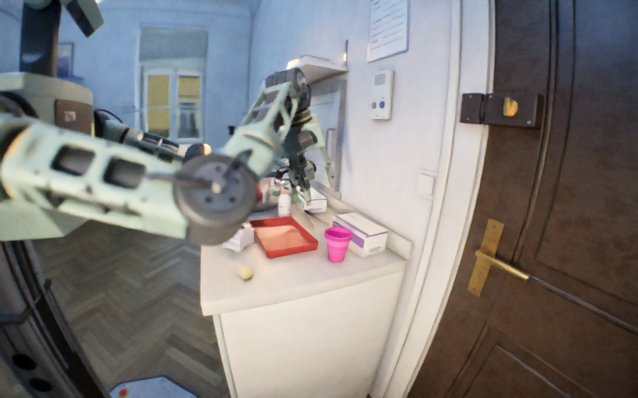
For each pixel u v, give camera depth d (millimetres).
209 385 991
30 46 256
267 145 335
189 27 3098
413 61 685
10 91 196
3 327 268
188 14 3022
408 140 742
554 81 345
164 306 1502
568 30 303
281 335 606
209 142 3695
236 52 3493
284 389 679
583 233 317
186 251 2305
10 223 235
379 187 892
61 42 2322
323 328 665
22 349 289
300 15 1532
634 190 238
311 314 629
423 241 702
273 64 2236
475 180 530
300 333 632
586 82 292
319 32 1274
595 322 275
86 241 2161
